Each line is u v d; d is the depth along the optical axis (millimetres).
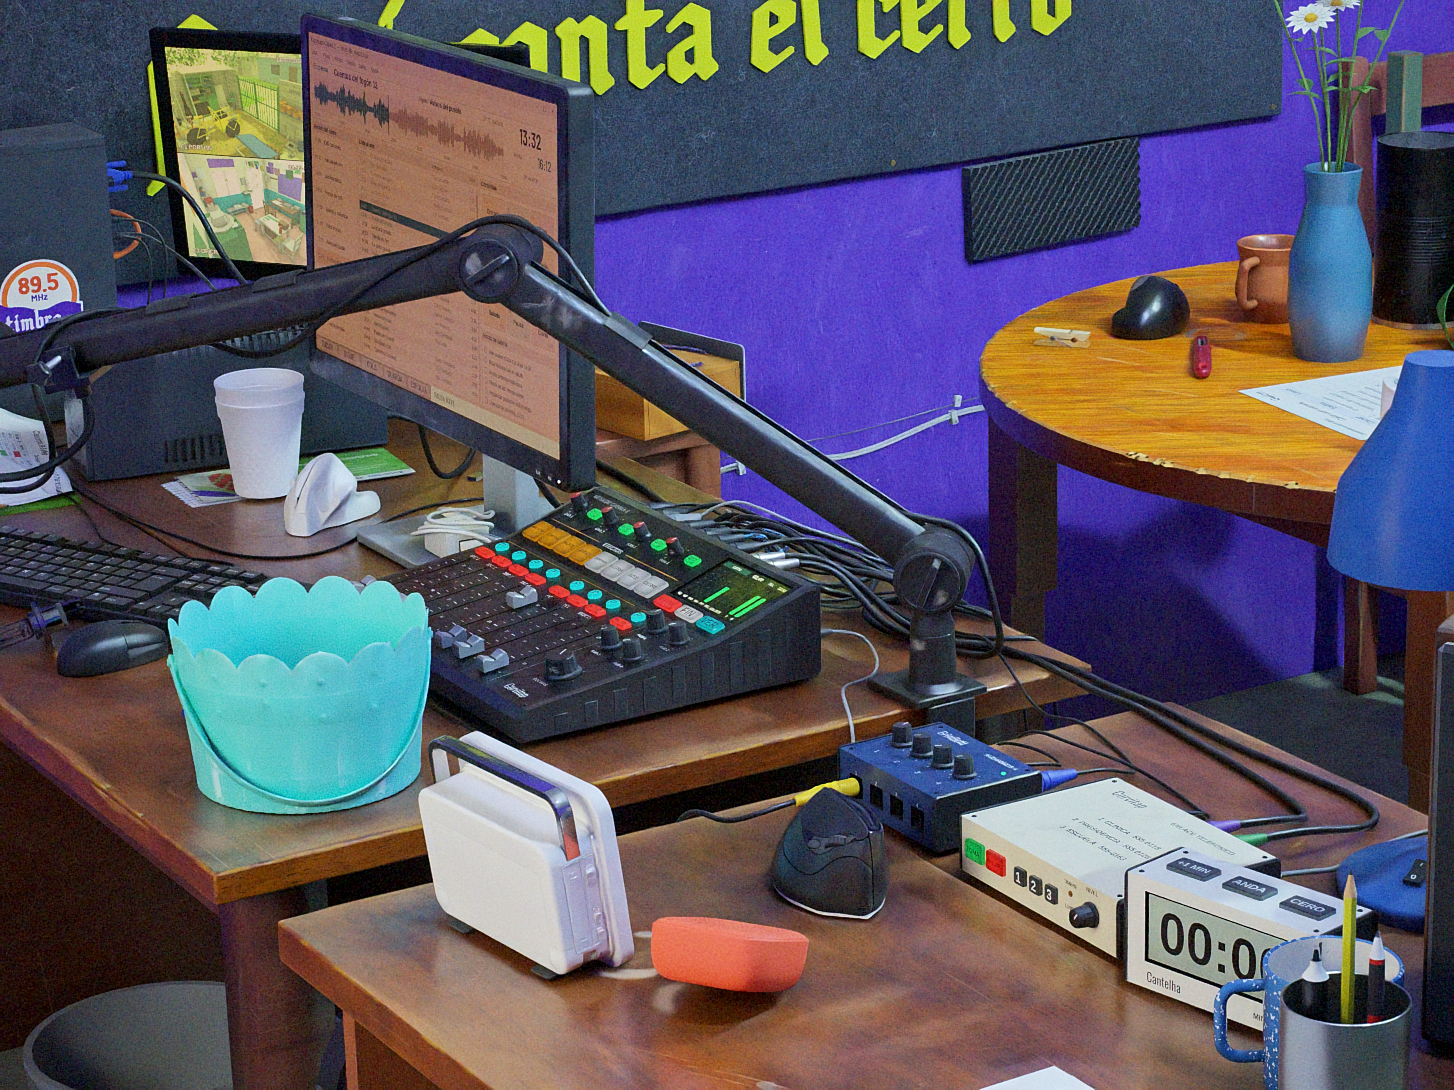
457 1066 2232
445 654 2870
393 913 2457
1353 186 3764
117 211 3786
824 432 4581
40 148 3614
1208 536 4958
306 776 2627
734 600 2875
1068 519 4822
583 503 3102
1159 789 2642
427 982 2347
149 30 3795
